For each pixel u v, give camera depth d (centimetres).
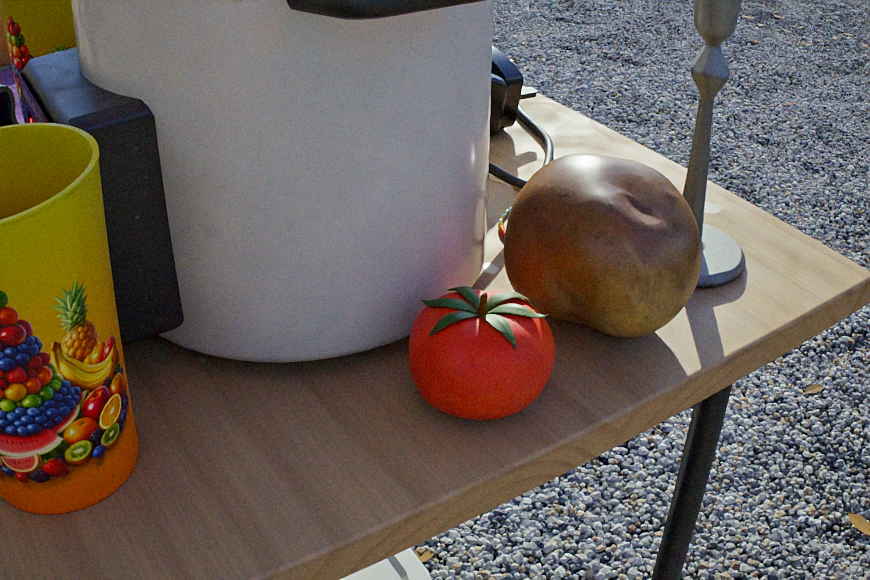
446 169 37.3
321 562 31.2
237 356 38.2
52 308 27.5
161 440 35.8
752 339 41.6
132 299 36.0
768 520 123.6
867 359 154.9
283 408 37.6
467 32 35.4
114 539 31.1
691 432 56.7
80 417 30.3
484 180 41.4
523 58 288.9
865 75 296.9
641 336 41.9
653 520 124.7
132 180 33.7
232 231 34.9
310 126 32.9
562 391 38.6
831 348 160.8
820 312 44.0
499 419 37.1
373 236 36.3
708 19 40.2
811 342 160.2
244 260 35.6
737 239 49.5
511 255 41.0
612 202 38.1
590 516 125.3
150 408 37.4
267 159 33.3
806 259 47.7
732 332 42.1
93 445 31.3
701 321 42.8
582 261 37.9
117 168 33.1
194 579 29.8
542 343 35.3
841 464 132.5
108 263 30.4
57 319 27.8
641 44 305.6
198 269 36.2
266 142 33.0
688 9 348.8
